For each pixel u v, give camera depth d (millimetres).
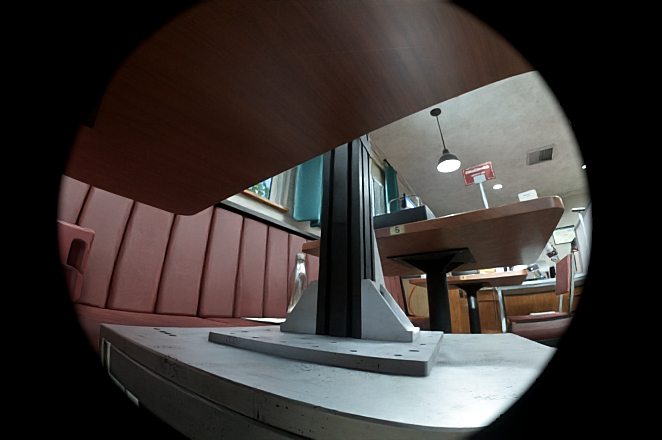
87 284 580
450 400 94
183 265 846
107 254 654
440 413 80
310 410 91
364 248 311
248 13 146
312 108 235
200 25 151
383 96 216
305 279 1022
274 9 144
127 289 672
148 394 147
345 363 163
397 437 72
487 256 820
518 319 1308
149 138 279
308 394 105
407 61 179
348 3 139
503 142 2756
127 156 315
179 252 849
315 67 190
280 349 192
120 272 671
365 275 297
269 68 192
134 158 321
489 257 835
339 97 220
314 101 226
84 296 561
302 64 188
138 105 225
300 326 294
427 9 136
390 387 117
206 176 370
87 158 314
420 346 201
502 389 97
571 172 3126
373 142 2961
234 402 109
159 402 139
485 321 3536
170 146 296
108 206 693
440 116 2475
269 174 359
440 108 2368
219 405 117
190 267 865
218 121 254
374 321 254
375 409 88
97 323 338
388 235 638
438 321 780
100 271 623
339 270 296
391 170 3010
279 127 262
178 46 166
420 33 155
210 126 262
